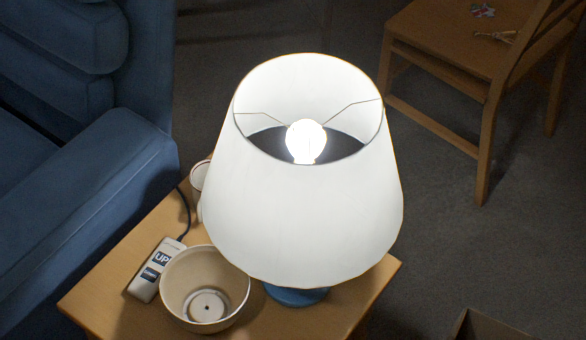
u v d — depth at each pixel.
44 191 1.592
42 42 1.685
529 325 2.131
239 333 1.467
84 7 1.604
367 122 1.350
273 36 2.819
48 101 1.820
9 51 1.814
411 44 2.170
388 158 1.204
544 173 2.457
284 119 1.436
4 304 1.539
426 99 2.643
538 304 2.171
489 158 2.234
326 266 1.220
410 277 2.218
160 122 1.829
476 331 1.941
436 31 2.183
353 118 1.377
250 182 1.156
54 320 1.708
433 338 2.103
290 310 1.498
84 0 1.550
